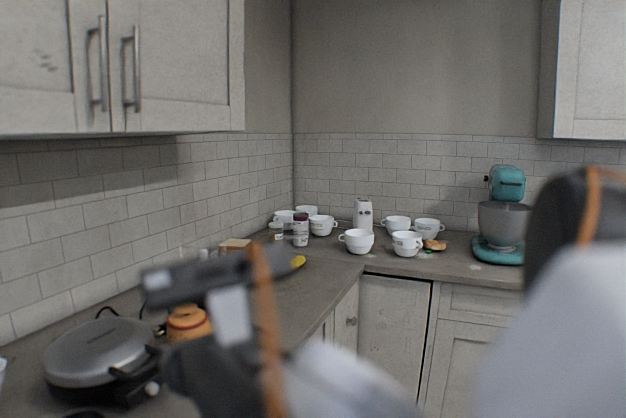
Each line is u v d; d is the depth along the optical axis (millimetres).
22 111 449
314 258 1317
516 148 1496
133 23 608
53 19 480
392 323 1279
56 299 789
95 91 556
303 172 1972
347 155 1847
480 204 1325
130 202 1001
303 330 812
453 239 1532
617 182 1336
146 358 587
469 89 1540
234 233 1521
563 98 1119
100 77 527
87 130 551
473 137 1570
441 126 1628
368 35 1684
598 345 78
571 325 93
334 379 173
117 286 968
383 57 1677
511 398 94
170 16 700
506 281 1058
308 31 1809
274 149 1786
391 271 1218
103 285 922
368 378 174
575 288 105
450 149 1625
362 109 1773
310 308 924
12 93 435
